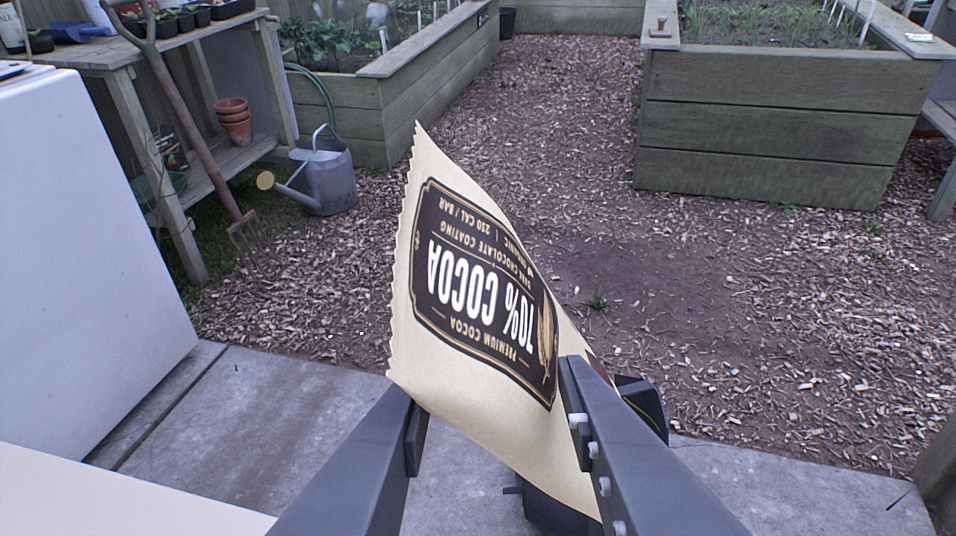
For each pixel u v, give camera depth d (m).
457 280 0.112
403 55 2.584
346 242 2.117
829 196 2.178
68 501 0.450
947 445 1.128
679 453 1.301
